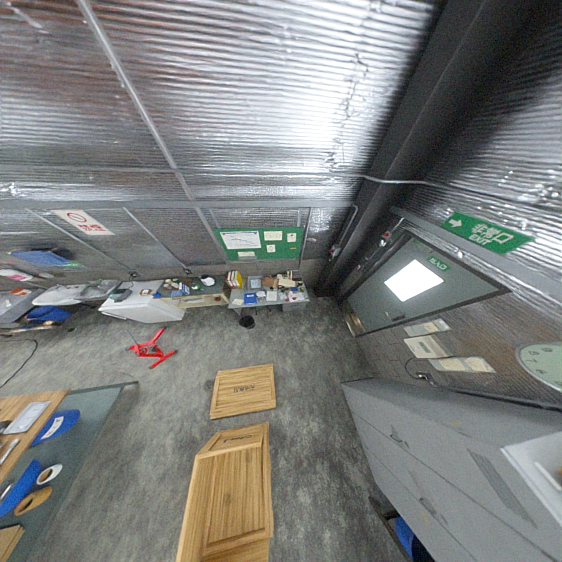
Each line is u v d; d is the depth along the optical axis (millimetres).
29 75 692
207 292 2078
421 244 1276
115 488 1325
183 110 840
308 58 743
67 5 575
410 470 932
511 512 509
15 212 1199
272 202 1372
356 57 757
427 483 823
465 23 601
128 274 2075
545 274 683
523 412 712
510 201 727
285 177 1216
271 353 2225
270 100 847
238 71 751
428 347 1142
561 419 624
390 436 1035
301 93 838
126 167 1033
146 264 1939
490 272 856
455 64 731
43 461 1301
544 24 610
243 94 817
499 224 802
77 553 1115
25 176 1010
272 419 1695
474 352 969
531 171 689
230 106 849
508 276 792
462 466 641
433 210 1105
